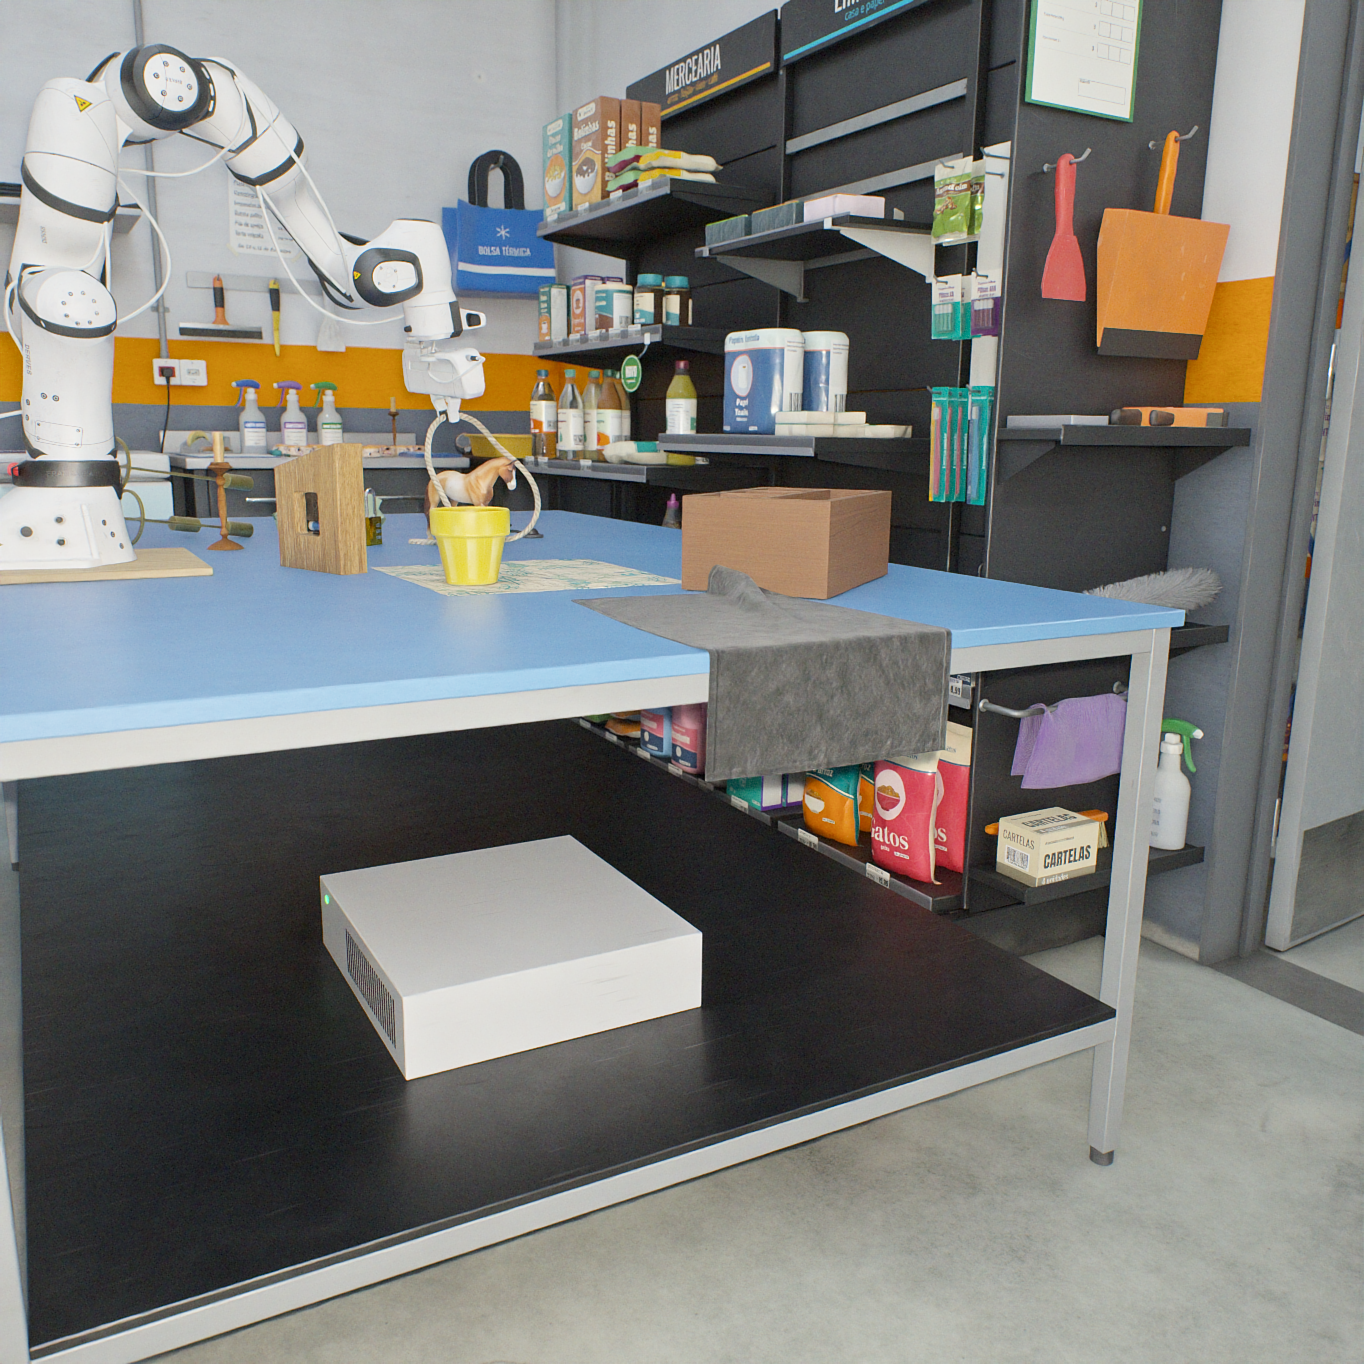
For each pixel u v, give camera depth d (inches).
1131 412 75.82
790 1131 50.53
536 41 161.36
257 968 62.97
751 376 100.52
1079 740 77.53
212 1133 48.25
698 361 134.97
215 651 42.64
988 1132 64.59
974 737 78.22
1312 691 83.10
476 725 40.08
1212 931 84.88
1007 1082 69.60
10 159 134.84
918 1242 55.74
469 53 157.34
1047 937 86.17
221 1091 51.30
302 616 50.73
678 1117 49.78
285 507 67.52
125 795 92.03
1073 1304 51.88
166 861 78.23
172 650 42.73
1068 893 77.42
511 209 157.87
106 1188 44.70
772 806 100.33
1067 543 78.86
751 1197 58.86
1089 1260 54.66
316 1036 56.02
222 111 65.47
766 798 99.85
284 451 147.82
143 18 138.57
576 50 157.32
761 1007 59.38
